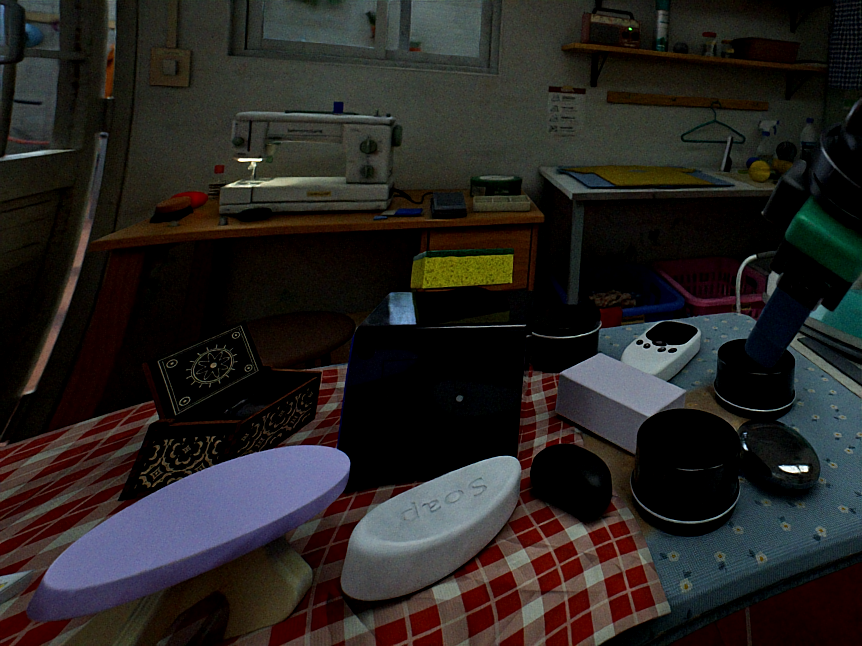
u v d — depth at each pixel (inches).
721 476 15.55
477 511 14.36
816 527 15.92
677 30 98.89
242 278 74.41
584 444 18.81
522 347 17.20
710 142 100.03
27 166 61.84
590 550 14.63
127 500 17.44
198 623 14.01
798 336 29.42
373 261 80.31
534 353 23.37
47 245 66.73
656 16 92.44
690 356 24.89
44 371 69.62
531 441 18.76
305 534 15.38
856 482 17.85
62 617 12.60
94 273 69.88
